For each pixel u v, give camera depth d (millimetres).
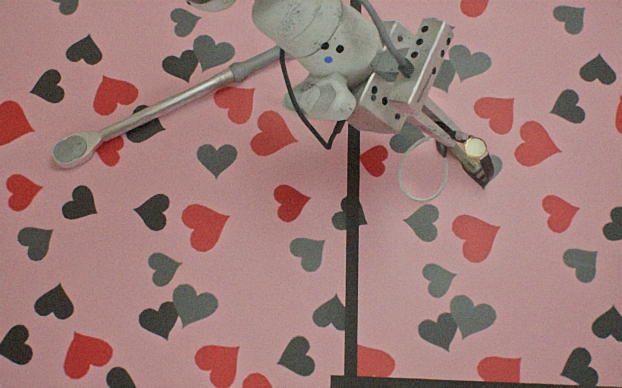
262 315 1008
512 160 1060
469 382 988
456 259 1027
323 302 1012
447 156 1061
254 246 1030
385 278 1020
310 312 1009
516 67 1094
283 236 1033
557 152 1063
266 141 1065
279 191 1048
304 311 1009
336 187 1050
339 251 1029
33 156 1058
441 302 1013
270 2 818
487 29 1107
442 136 980
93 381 986
